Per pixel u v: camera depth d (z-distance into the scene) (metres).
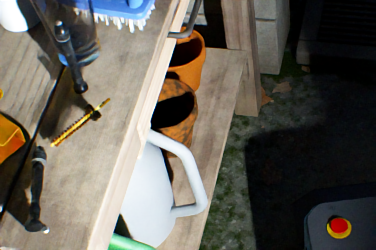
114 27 1.136
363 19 2.241
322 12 2.271
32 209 0.947
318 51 2.179
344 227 1.614
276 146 2.062
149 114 1.204
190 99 1.716
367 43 2.187
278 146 2.062
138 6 1.105
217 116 1.814
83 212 0.960
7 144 1.024
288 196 1.972
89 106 1.027
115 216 1.108
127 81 1.076
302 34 2.219
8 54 1.118
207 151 1.759
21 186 0.988
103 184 0.982
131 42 1.117
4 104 1.066
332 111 2.117
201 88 1.865
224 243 1.907
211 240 1.914
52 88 1.078
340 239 1.611
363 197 1.665
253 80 2.009
